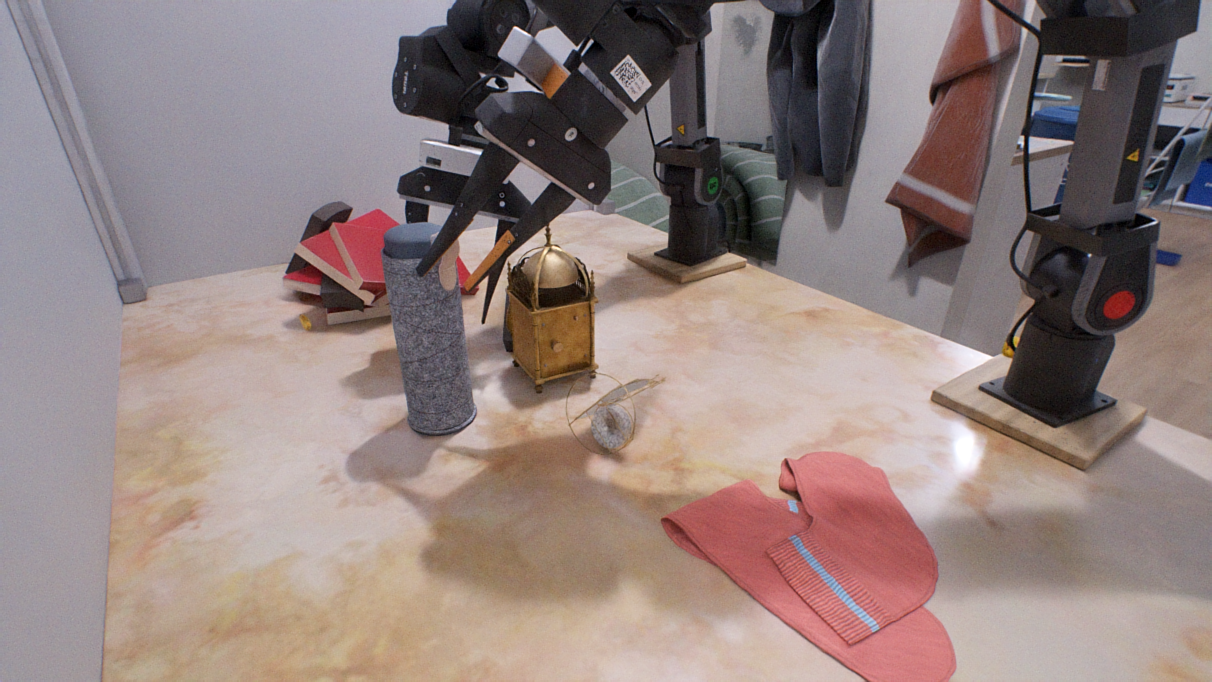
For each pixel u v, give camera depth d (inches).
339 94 37.95
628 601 16.18
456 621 15.63
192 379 26.51
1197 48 172.69
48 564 13.28
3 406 13.53
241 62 34.54
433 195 26.02
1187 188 172.75
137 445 22.27
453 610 15.92
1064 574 17.00
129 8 31.08
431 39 22.53
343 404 24.74
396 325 21.09
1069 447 21.36
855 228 70.67
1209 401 84.26
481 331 30.79
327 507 19.37
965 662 14.62
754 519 18.49
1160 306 113.56
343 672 14.38
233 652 14.84
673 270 37.23
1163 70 17.77
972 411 23.67
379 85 39.05
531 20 23.89
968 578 16.87
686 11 16.54
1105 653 14.84
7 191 18.88
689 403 24.83
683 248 38.25
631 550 17.78
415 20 38.80
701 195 36.11
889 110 63.75
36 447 14.70
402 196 26.32
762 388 25.88
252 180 37.05
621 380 26.46
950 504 19.52
